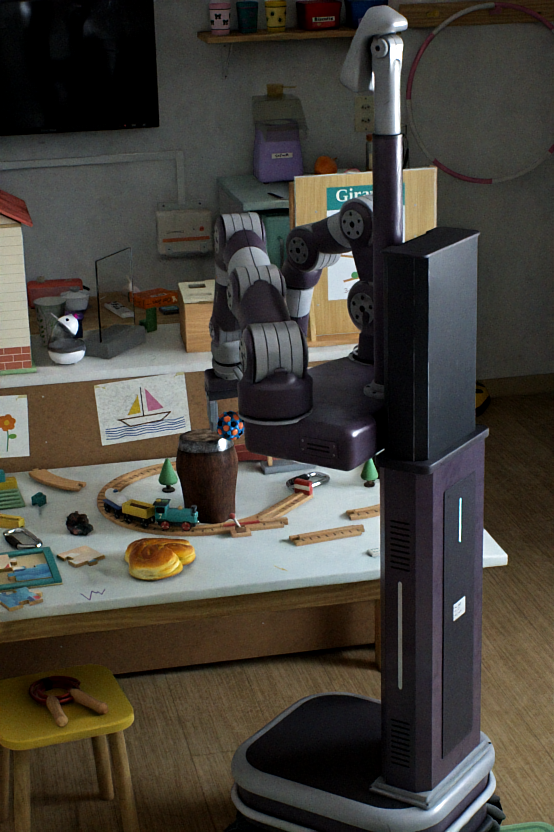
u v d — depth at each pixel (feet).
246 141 18.570
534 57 18.962
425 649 9.776
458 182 19.233
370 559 10.876
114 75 17.649
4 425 12.523
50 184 18.265
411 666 9.812
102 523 11.584
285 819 10.409
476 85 18.922
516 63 18.940
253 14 17.729
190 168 18.533
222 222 10.054
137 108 17.806
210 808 11.618
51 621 10.553
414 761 10.001
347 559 10.885
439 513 9.584
